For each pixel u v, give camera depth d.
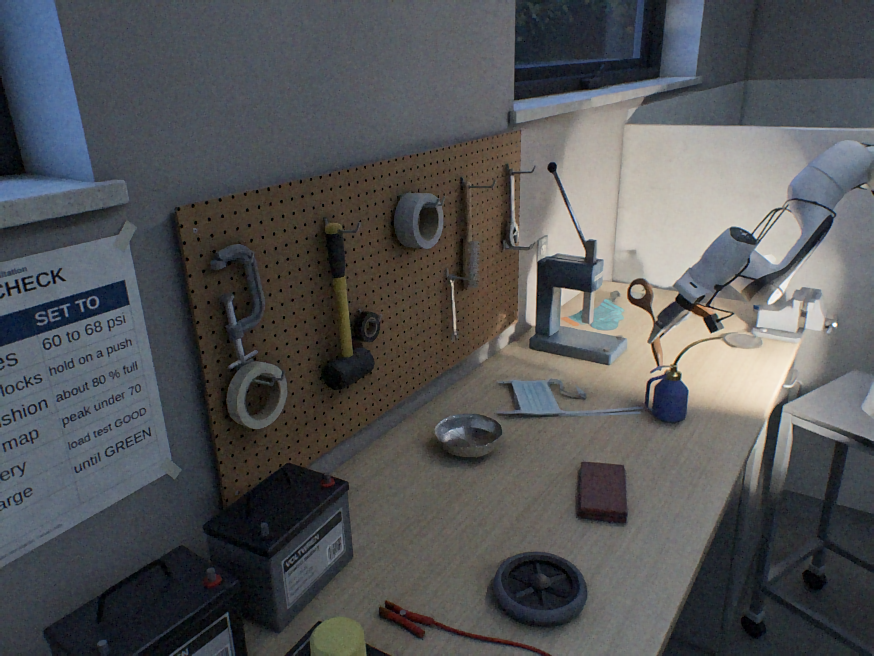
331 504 1.136
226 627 0.961
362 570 1.199
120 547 1.080
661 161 2.549
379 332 1.499
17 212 0.842
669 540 1.252
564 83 2.479
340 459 1.506
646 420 1.650
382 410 1.563
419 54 1.479
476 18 1.635
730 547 1.983
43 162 0.990
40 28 0.891
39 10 0.880
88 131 0.920
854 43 3.797
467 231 1.691
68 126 0.929
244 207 1.128
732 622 2.249
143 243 1.015
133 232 0.996
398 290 1.530
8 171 1.004
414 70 1.474
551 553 1.226
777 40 3.980
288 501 1.122
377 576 1.184
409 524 1.311
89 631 0.884
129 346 1.024
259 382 1.160
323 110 1.271
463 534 1.280
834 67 3.877
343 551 1.194
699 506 1.341
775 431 2.228
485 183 1.763
